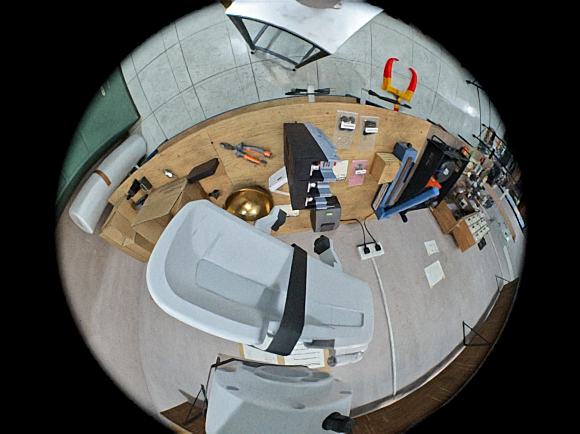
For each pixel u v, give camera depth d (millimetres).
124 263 704
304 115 357
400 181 529
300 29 117
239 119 339
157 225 510
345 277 121
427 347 389
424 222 891
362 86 709
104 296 346
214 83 602
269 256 89
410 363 373
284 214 139
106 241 516
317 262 112
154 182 435
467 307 385
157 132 751
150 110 533
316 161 257
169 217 607
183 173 453
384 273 756
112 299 428
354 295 114
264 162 473
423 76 381
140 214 370
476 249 590
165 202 379
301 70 628
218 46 323
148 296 785
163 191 431
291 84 735
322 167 295
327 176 287
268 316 65
